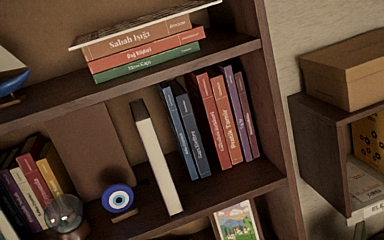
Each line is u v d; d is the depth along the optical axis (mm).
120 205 723
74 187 854
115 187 708
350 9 965
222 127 761
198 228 1065
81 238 693
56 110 547
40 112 542
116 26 708
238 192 701
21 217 749
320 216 1206
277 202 832
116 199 715
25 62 788
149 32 600
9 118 556
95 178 811
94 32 722
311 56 922
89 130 766
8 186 719
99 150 787
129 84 561
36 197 743
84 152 782
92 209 795
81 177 803
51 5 761
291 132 1058
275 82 619
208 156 872
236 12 656
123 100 872
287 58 970
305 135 976
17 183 721
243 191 699
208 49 619
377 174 1011
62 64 809
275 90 624
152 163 638
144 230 673
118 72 610
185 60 589
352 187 983
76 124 756
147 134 616
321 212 1201
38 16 763
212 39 698
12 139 839
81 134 766
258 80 668
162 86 726
